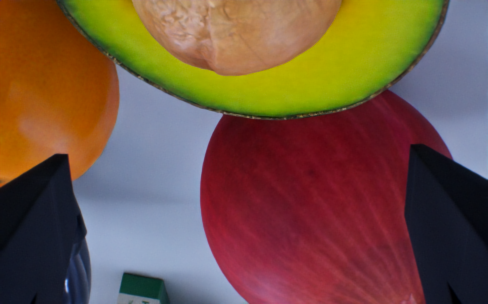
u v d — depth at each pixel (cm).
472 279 9.9
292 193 25.1
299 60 20.8
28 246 10.4
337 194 24.8
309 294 25.5
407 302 25.2
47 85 25.7
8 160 26.1
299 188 25.0
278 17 17.1
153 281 53.9
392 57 20.7
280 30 17.3
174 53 18.3
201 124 34.4
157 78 21.3
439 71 28.1
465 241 10.1
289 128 25.8
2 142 25.7
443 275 10.9
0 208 10.5
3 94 25.3
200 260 49.4
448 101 29.7
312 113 22.4
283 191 25.2
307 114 22.5
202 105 22.2
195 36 17.4
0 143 25.7
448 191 10.6
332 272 25.0
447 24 25.8
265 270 25.7
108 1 19.2
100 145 28.0
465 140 31.9
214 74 21.2
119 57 20.7
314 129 25.5
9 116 25.4
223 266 27.2
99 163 39.6
